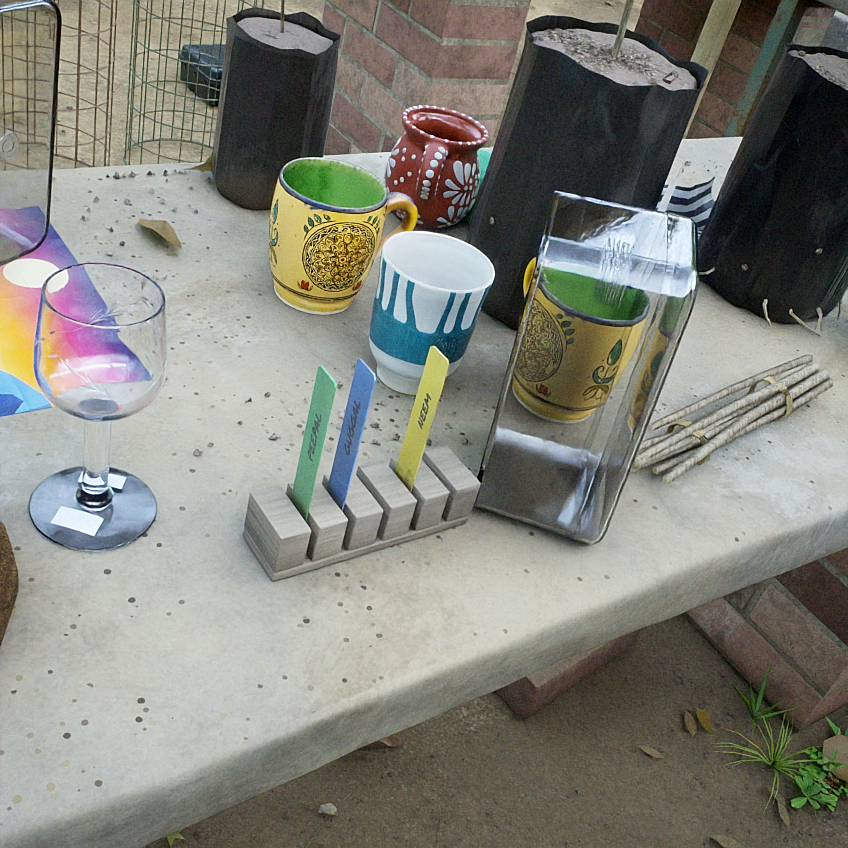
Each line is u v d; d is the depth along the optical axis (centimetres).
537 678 129.3
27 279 75.2
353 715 53.4
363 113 237.7
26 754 46.3
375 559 61.0
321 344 77.4
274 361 74.3
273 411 69.7
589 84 72.7
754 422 80.2
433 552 62.6
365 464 62.0
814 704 137.6
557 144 75.6
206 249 84.5
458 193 93.3
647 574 65.5
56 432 63.3
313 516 57.4
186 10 315.8
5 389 65.2
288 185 74.9
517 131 77.4
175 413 67.3
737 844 124.8
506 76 224.4
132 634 52.8
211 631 54.1
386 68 226.7
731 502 73.5
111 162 227.6
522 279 81.7
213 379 71.0
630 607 65.3
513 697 132.5
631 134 74.2
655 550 67.4
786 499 75.4
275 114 85.7
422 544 62.9
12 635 51.1
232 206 91.3
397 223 96.0
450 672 56.6
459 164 92.1
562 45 76.9
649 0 295.8
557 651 63.6
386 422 71.7
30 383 66.2
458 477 63.0
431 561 62.0
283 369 73.8
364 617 57.3
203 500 61.6
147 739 48.3
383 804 118.8
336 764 121.7
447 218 94.9
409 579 60.4
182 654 52.5
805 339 96.5
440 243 74.1
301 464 56.5
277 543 56.0
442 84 216.4
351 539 59.2
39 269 76.5
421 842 116.1
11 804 44.4
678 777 131.6
